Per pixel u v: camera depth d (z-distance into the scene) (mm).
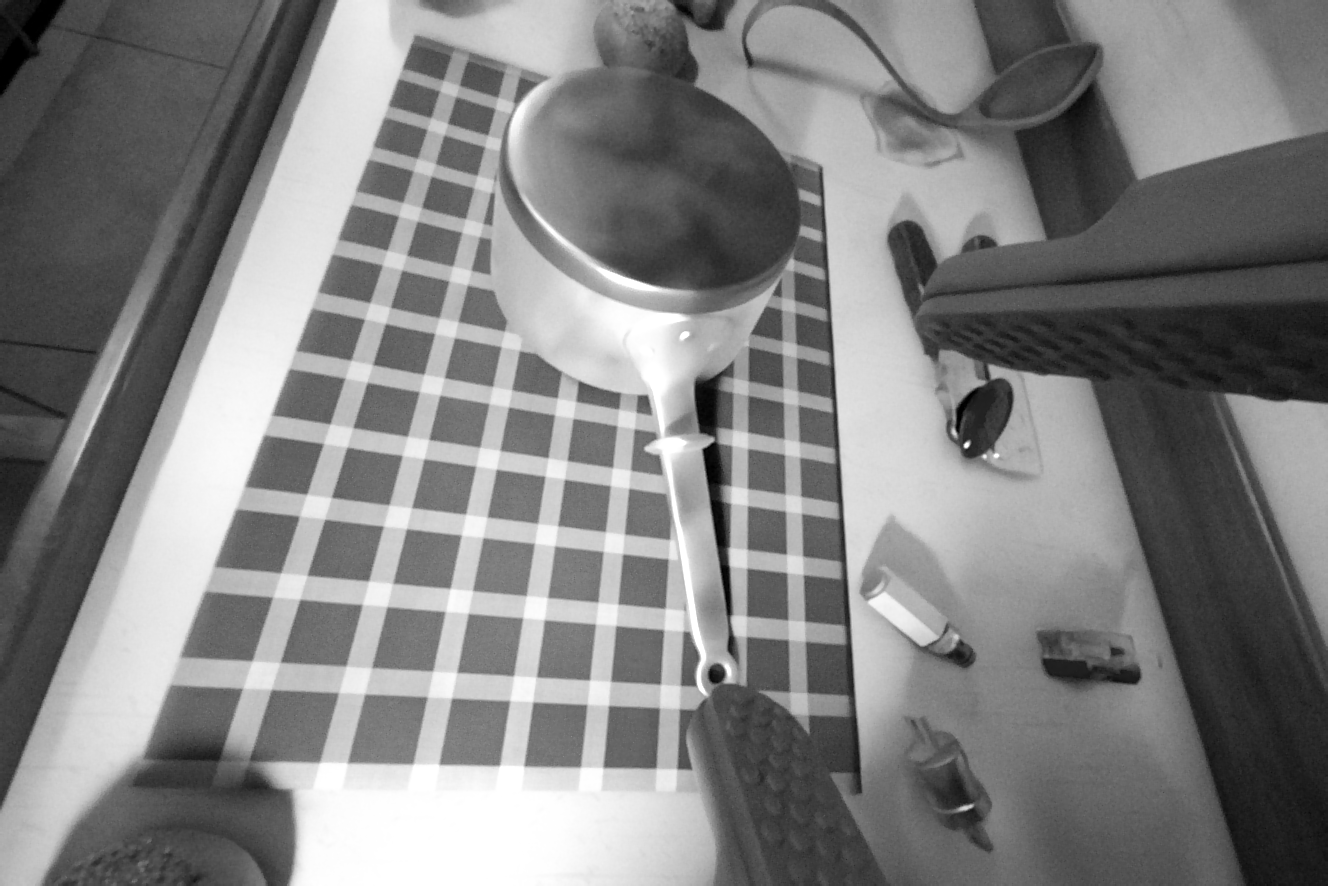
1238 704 311
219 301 257
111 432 210
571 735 231
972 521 337
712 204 243
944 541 326
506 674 233
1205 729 324
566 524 263
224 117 265
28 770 185
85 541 203
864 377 354
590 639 248
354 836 203
